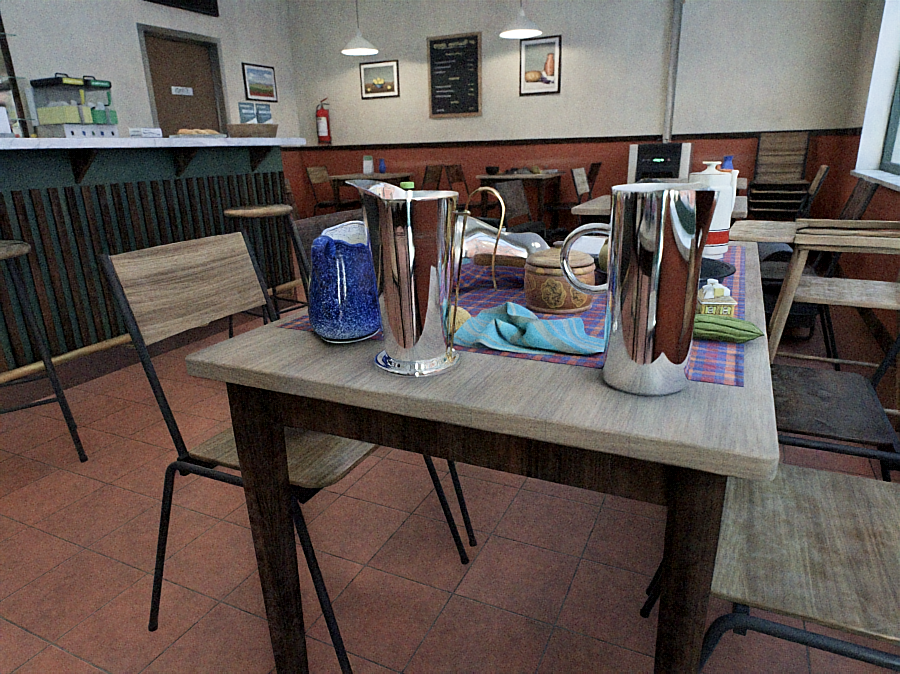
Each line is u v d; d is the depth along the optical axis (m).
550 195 6.190
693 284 0.633
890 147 4.121
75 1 4.753
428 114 6.506
